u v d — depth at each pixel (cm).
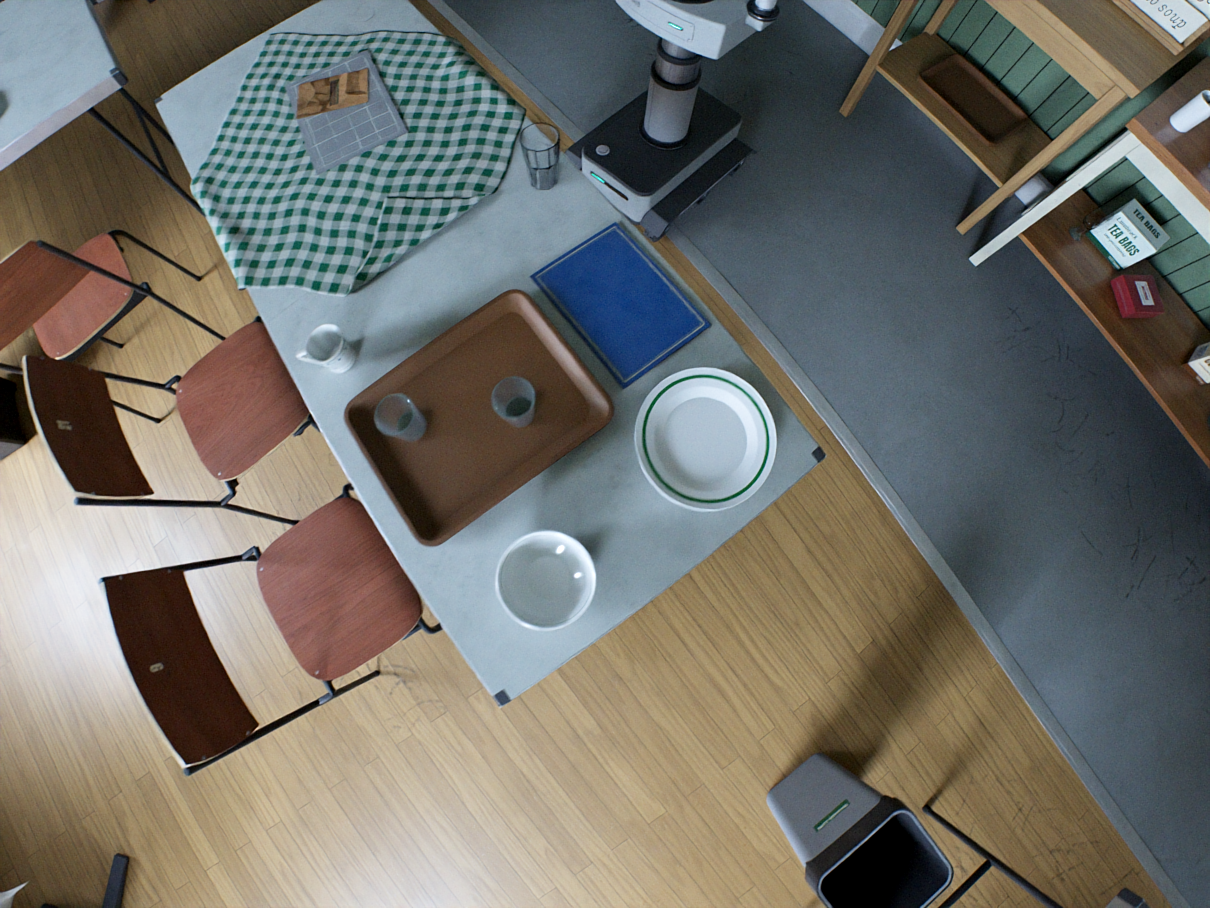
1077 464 164.3
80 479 84.5
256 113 108.7
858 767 143.8
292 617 112.0
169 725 74.0
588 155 162.4
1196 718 143.5
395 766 144.7
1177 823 135.9
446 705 149.2
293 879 136.0
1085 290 153.6
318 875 136.5
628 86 199.1
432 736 147.0
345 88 109.2
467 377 93.1
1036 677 148.4
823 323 175.4
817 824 114.4
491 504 86.5
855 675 150.2
